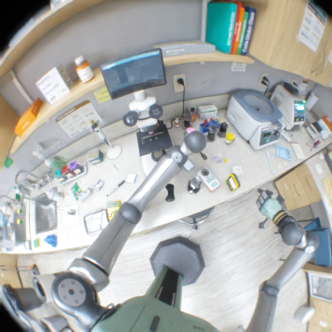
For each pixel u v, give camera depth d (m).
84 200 0.630
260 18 0.167
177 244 1.133
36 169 0.605
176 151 0.400
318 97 0.789
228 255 1.287
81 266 0.192
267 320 0.175
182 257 1.082
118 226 0.354
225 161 0.706
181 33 0.349
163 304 0.265
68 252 1.253
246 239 1.344
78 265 0.191
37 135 0.443
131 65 0.247
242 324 0.852
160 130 0.540
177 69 0.534
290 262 0.271
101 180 0.678
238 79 0.675
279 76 0.664
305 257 0.229
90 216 0.599
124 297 1.077
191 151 0.409
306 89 0.816
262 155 0.721
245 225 1.410
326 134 0.735
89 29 0.184
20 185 0.582
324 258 0.517
